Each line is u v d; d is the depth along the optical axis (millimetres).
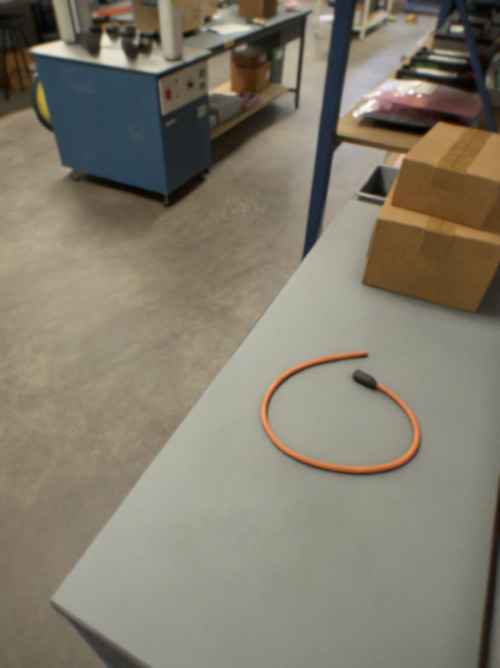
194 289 2287
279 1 8351
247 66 3963
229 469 540
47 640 1190
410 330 726
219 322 2111
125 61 2464
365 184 1667
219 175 3257
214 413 599
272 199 3008
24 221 2735
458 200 692
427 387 640
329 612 433
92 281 2318
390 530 491
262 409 597
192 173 2975
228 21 3376
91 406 1744
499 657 400
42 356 1930
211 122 3382
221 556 468
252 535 484
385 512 506
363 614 432
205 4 3220
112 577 451
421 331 725
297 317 743
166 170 2707
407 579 456
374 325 733
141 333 2045
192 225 2743
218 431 579
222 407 607
